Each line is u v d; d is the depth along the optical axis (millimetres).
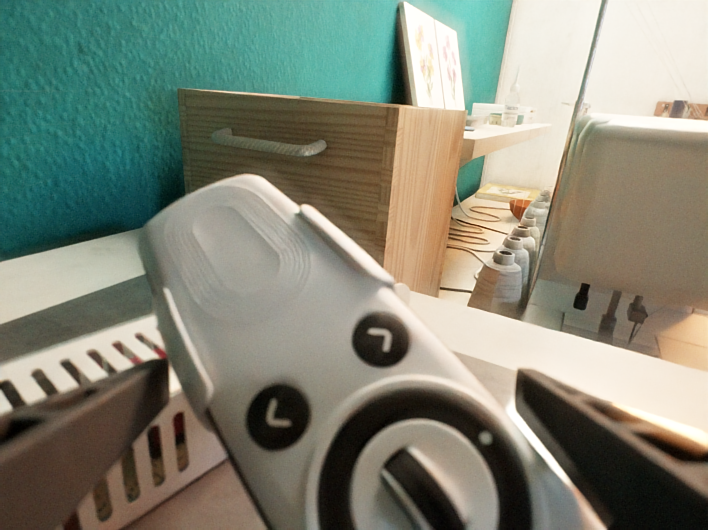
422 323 95
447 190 428
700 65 1340
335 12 604
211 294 96
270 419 81
